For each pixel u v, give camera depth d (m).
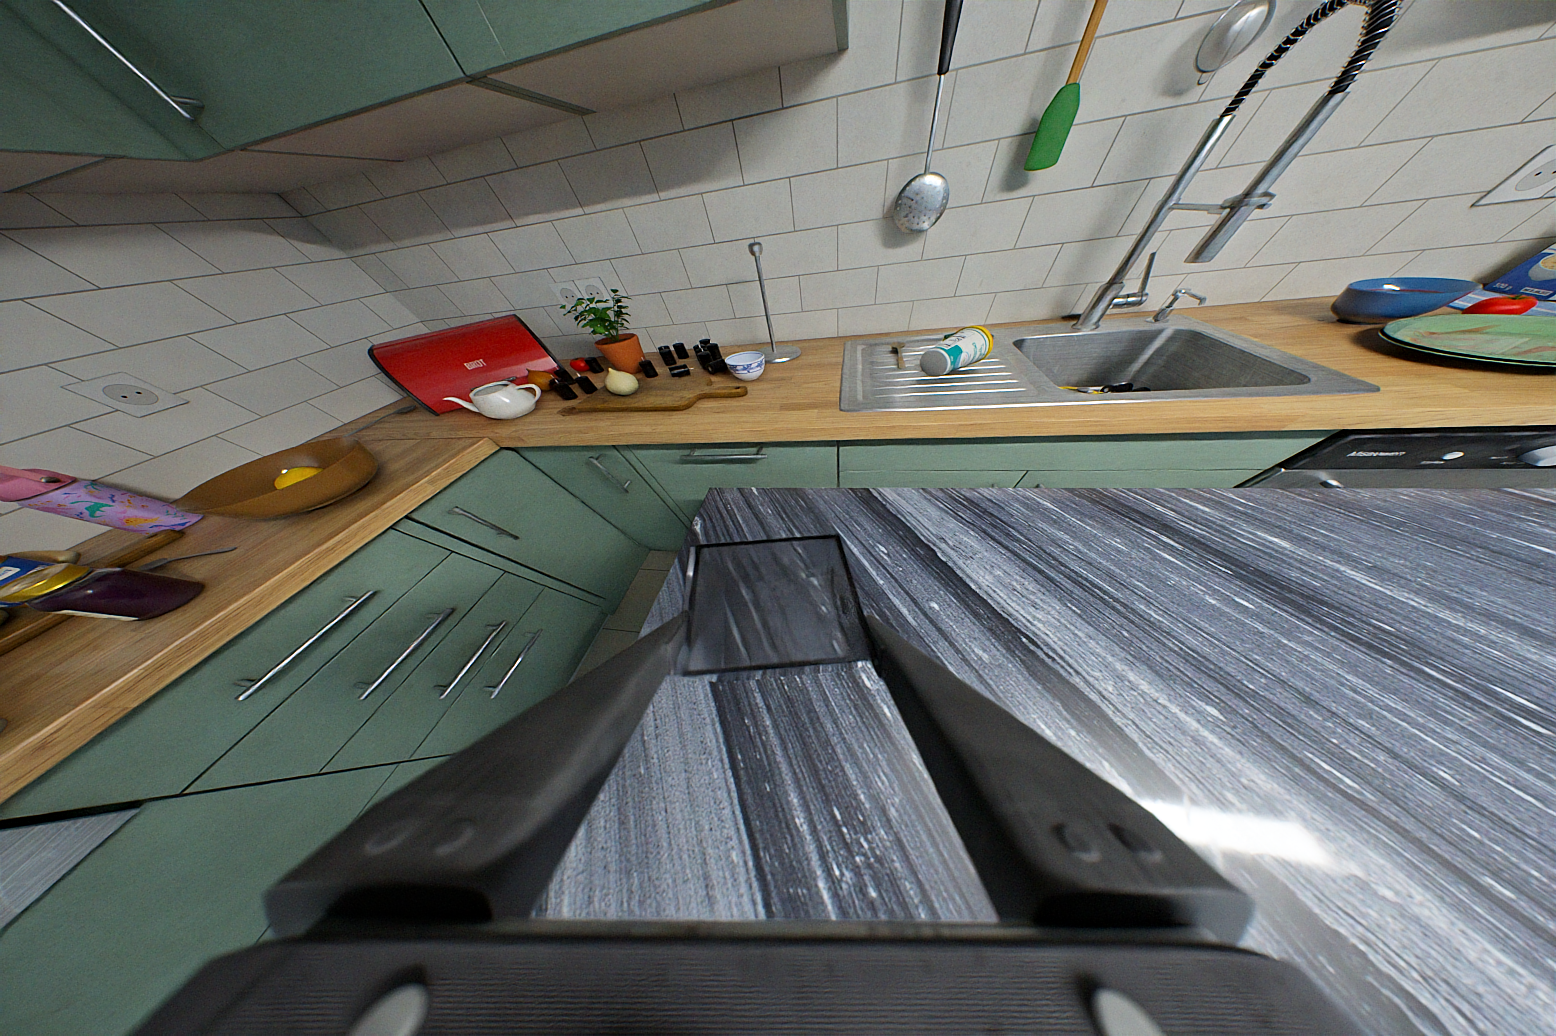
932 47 0.517
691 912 0.264
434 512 0.671
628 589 1.361
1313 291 0.732
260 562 0.493
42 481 0.488
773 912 0.259
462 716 0.734
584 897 0.277
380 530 0.568
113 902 0.384
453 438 0.750
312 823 0.528
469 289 0.954
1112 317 0.801
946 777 0.073
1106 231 0.684
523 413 0.789
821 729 0.344
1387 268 0.684
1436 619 0.349
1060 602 0.412
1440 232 0.630
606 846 0.298
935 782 0.078
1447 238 0.636
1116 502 0.519
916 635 0.404
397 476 0.645
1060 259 0.734
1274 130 0.549
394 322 1.007
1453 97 0.503
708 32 0.413
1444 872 0.235
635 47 0.420
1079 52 0.478
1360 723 0.297
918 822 0.285
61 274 0.581
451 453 0.692
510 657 0.836
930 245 0.739
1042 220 0.680
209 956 0.445
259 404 0.781
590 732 0.075
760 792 0.313
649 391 0.772
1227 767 0.287
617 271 0.864
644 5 0.363
